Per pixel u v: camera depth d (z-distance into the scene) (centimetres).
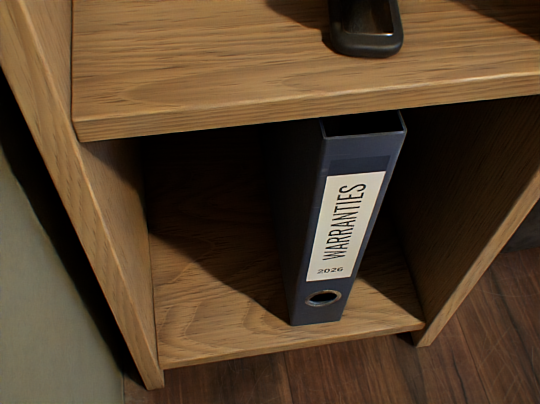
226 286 61.8
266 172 67.8
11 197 31.9
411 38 32.0
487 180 44.7
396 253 64.8
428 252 57.9
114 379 57.6
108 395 53.3
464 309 68.0
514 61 31.3
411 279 63.2
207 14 32.4
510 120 40.5
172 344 58.1
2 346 27.6
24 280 32.4
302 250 47.2
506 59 31.4
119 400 59.0
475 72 30.7
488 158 44.1
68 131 27.8
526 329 67.0
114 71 29.7
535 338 66.4
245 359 63.7
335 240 45.8
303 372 63.2
